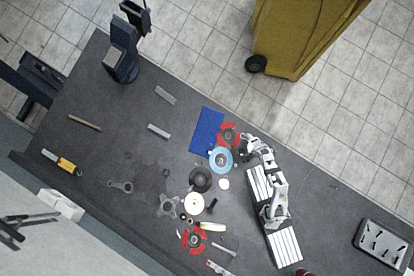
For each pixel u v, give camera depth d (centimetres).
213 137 97.1
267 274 91.9
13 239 38.9
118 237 84.7
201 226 85.8
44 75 164.4
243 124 97.6
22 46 199.3
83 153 97.7
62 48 198.5
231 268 92.4
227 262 92.6
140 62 101.0
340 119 188.6
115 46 89.9
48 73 158.2
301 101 190.6
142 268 71.7
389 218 93.0
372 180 183.7
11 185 59.4
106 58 88.7
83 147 97.9
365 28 195.3
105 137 98.2
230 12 198.8
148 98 99.4
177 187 95.7
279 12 134.6
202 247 92.4
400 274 91.0
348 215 93.4
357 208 93.6
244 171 95.2
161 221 94.5
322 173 95.2
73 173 94.6
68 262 43.0
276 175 75.6
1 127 137.6
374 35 194.6
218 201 94.9
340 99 190.1
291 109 190.1
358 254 92.0
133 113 98.9
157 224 94.5
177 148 97.2
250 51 195.3
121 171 96.7
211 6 199.6
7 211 46.3
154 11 200.1
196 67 194.8
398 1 197.0
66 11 201.6
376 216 93.2
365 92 190.3
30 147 98.3
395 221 92.9
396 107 188.7
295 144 187.4
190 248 93.3
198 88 193.1
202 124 97.7
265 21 143.0
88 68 101.1
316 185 94.8
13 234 36.9
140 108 99.1
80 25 200.2
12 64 198.0
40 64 165.2
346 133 187.5
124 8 85.7
